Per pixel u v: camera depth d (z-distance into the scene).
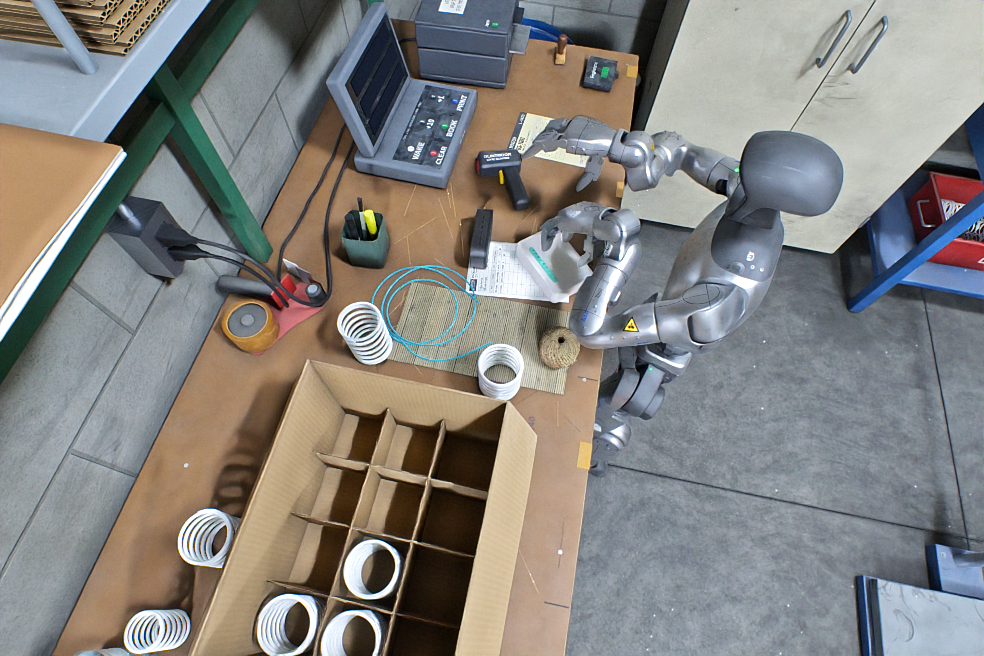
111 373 0.853
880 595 1.556
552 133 0.949
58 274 0.655
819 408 1.919
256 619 0.760
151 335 0.929
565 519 0.914
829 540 1.712
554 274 1.096
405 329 1.071
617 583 1.647
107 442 0.872
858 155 1.731
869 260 2.222
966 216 1.573
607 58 1.469
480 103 1.377
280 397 1.005
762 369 1.986
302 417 0.789
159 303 0.934
